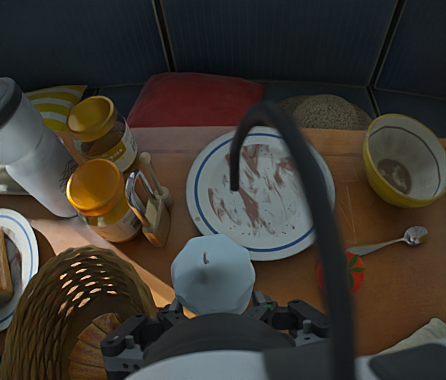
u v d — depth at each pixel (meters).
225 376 0.063
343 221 0.377
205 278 0.212
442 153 0.333
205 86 0.750
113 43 0.776
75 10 0.666
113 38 0.760
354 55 0.745
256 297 0.230
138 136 0.470
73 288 0.364
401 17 0.607
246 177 0.413
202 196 0.393
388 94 0.846
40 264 0.382
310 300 0.336
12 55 0.784
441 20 0.581
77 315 0.343
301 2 0.627
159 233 0.356
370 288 0.333
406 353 0.071
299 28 0.700
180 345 0.101
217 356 0.074
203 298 0.221
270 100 0.855
